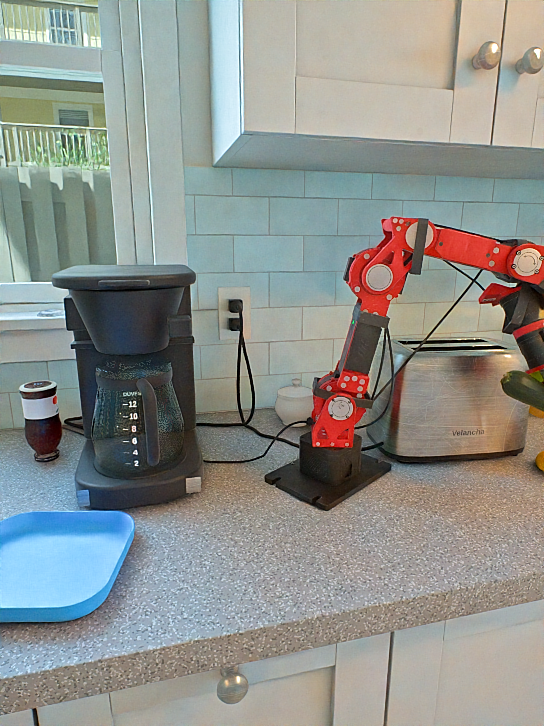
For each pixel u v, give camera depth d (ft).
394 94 2.172
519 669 2.163
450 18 2.175
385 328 2.222
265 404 3.568
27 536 2.014
